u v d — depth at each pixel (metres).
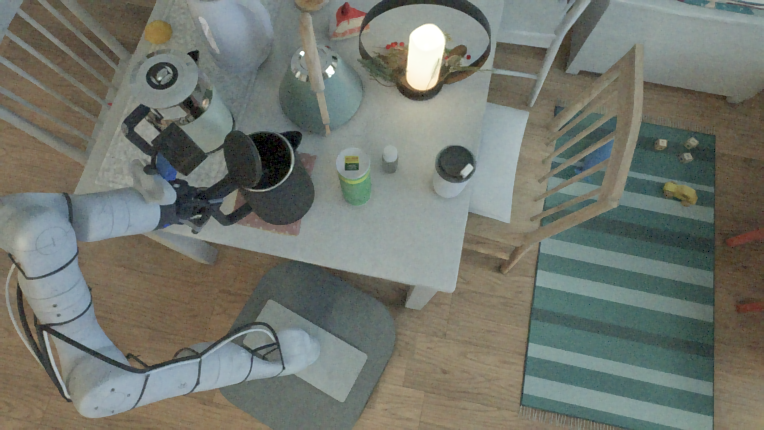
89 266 1.775
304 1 1.197
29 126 1.198
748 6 1.549
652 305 1.725
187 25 1.209
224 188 0.863
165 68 0.894
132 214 0.692
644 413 1.617
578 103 1.273
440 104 1.145
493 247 1.795
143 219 0.709
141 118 0.916
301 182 0.946
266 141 0.930
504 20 1.557
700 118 1.956
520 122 1.351
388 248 1.039
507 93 1.992
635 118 0.980
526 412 1.621
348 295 1.446
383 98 1.150
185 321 1.715
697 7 1.565
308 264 1.474
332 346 1.392
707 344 1.684
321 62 1.000
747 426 1.610
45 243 0.569
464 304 1.732
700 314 1.715
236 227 1.054
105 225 0.656
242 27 1.041
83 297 0.664
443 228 1.053
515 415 1.620
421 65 1.046
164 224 0.755
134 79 0.909
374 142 1.115
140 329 1.707
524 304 1.732
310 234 1.049
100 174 1.088
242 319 1.425
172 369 0.825
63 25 2.095
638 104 0.989
